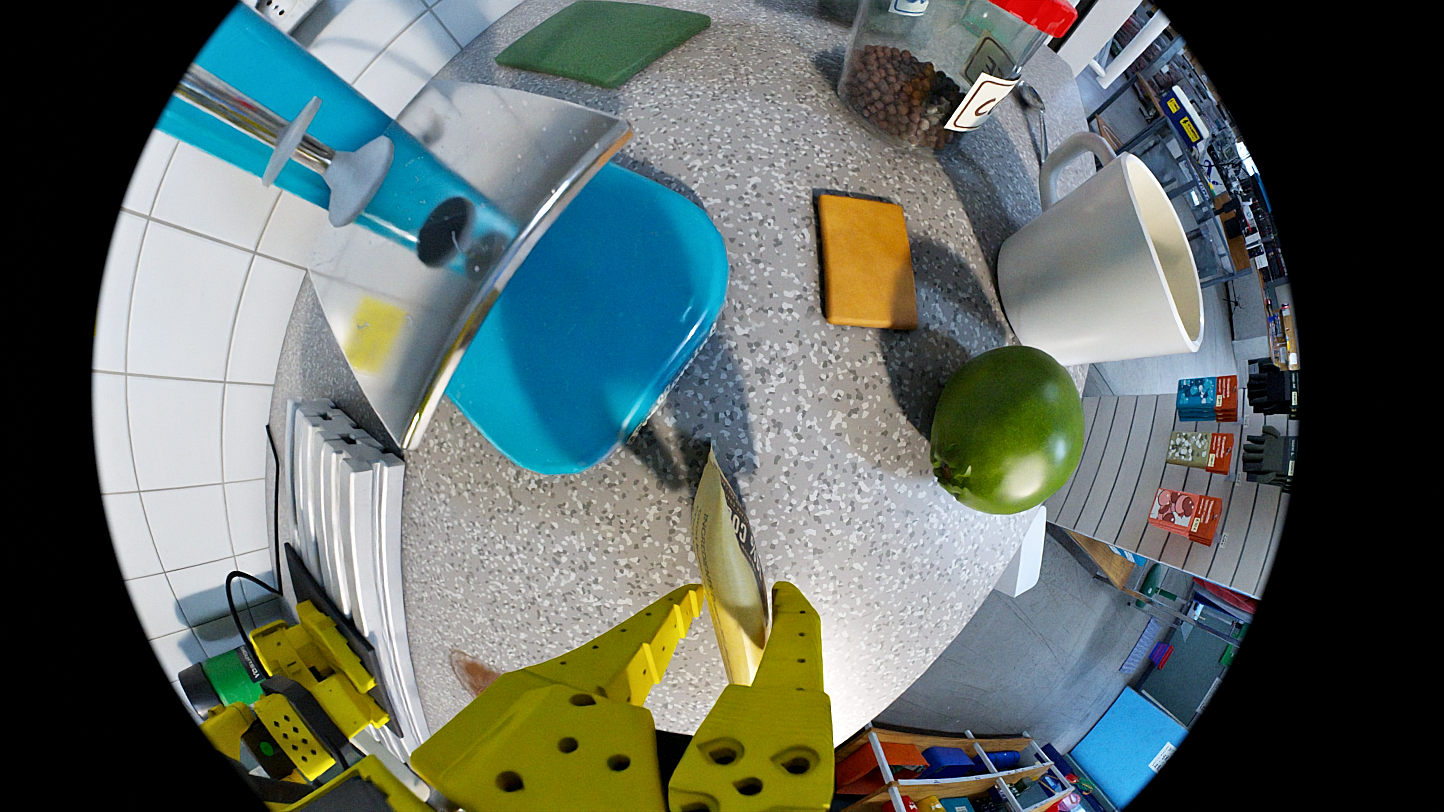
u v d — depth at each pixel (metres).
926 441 0.126
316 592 0.111
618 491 0.138
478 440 0.146
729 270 0.121
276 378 0.182
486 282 0.054
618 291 0.119
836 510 0.129
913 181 0.131
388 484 0.138
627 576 0.136
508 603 0.142
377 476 0.135
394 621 0.138
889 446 0.128
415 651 0.149
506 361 0.123
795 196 0.136
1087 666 0.698
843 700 0.122
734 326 0.137
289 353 0.178
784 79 0.140
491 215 0.054
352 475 0.112
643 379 0.117
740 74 0.142
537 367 0.121
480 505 0.145
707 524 0.077
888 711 0.906
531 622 0.140
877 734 0.795
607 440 0.118
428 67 0.163
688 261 0.117
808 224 0.135
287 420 0.123
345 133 0.051
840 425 0.131
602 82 0.144
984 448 0.080
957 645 0.897
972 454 0.084
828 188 0.135
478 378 0.124
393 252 0.057
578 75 0.146
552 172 0.053
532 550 0.141
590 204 0.122
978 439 0.082
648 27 0.142
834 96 0.137
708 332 0.124
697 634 0.132
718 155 0.141
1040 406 0.069
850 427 0.130
